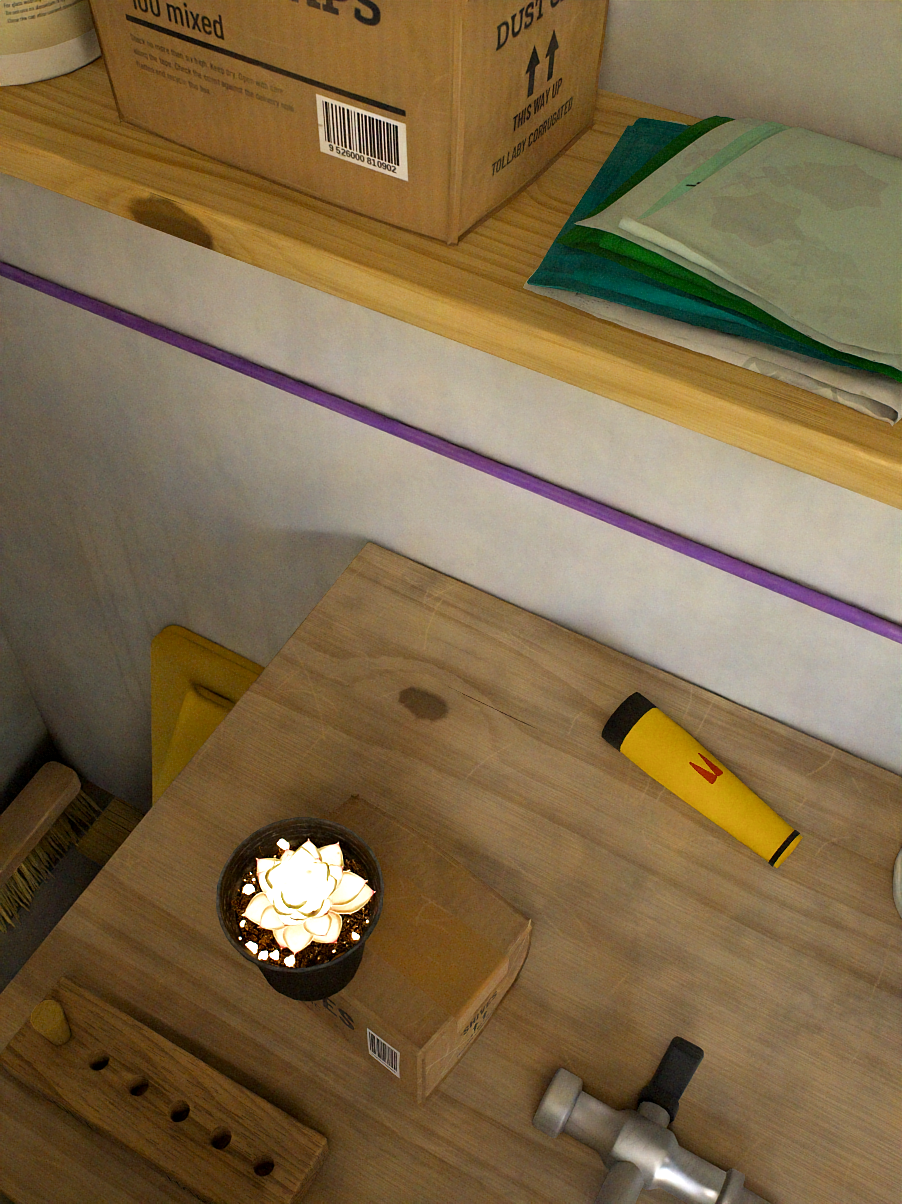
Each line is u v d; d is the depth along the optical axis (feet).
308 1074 2.458
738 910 2.703
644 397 1.582
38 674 5.450
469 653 3.136
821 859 2.786
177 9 1.663
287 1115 2.314
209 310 3.043
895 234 1.660
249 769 2.905
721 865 2.772
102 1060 2.432
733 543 2.690
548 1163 2.360
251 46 1.637
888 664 2.709
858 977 2.610
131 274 3.100
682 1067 2.302
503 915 2.379
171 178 1.806
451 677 3.087
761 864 2.776
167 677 4.454
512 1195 2.321
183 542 3.936
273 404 3.181
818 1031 2.534
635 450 2.644
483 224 1.747
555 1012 2.549
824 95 1.901
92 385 3.557
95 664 5.029
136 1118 2.302
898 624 2.609
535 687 3.073
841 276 1.596
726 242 1.637
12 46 1.907
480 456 2.869
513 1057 2.488
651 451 2.622
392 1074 2.409
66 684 5.359
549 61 1.674
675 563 2.831
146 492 3.832
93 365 3.481
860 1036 2.529
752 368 1.546
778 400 1.521
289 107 1.676
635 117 1.944
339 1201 2.308
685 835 2.819
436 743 2.962
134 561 4.204
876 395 1.470
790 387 1.538
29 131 1.882
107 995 2.550
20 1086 2.428
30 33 1.902
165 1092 2.334
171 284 3.047
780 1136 2.399
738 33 1.901
